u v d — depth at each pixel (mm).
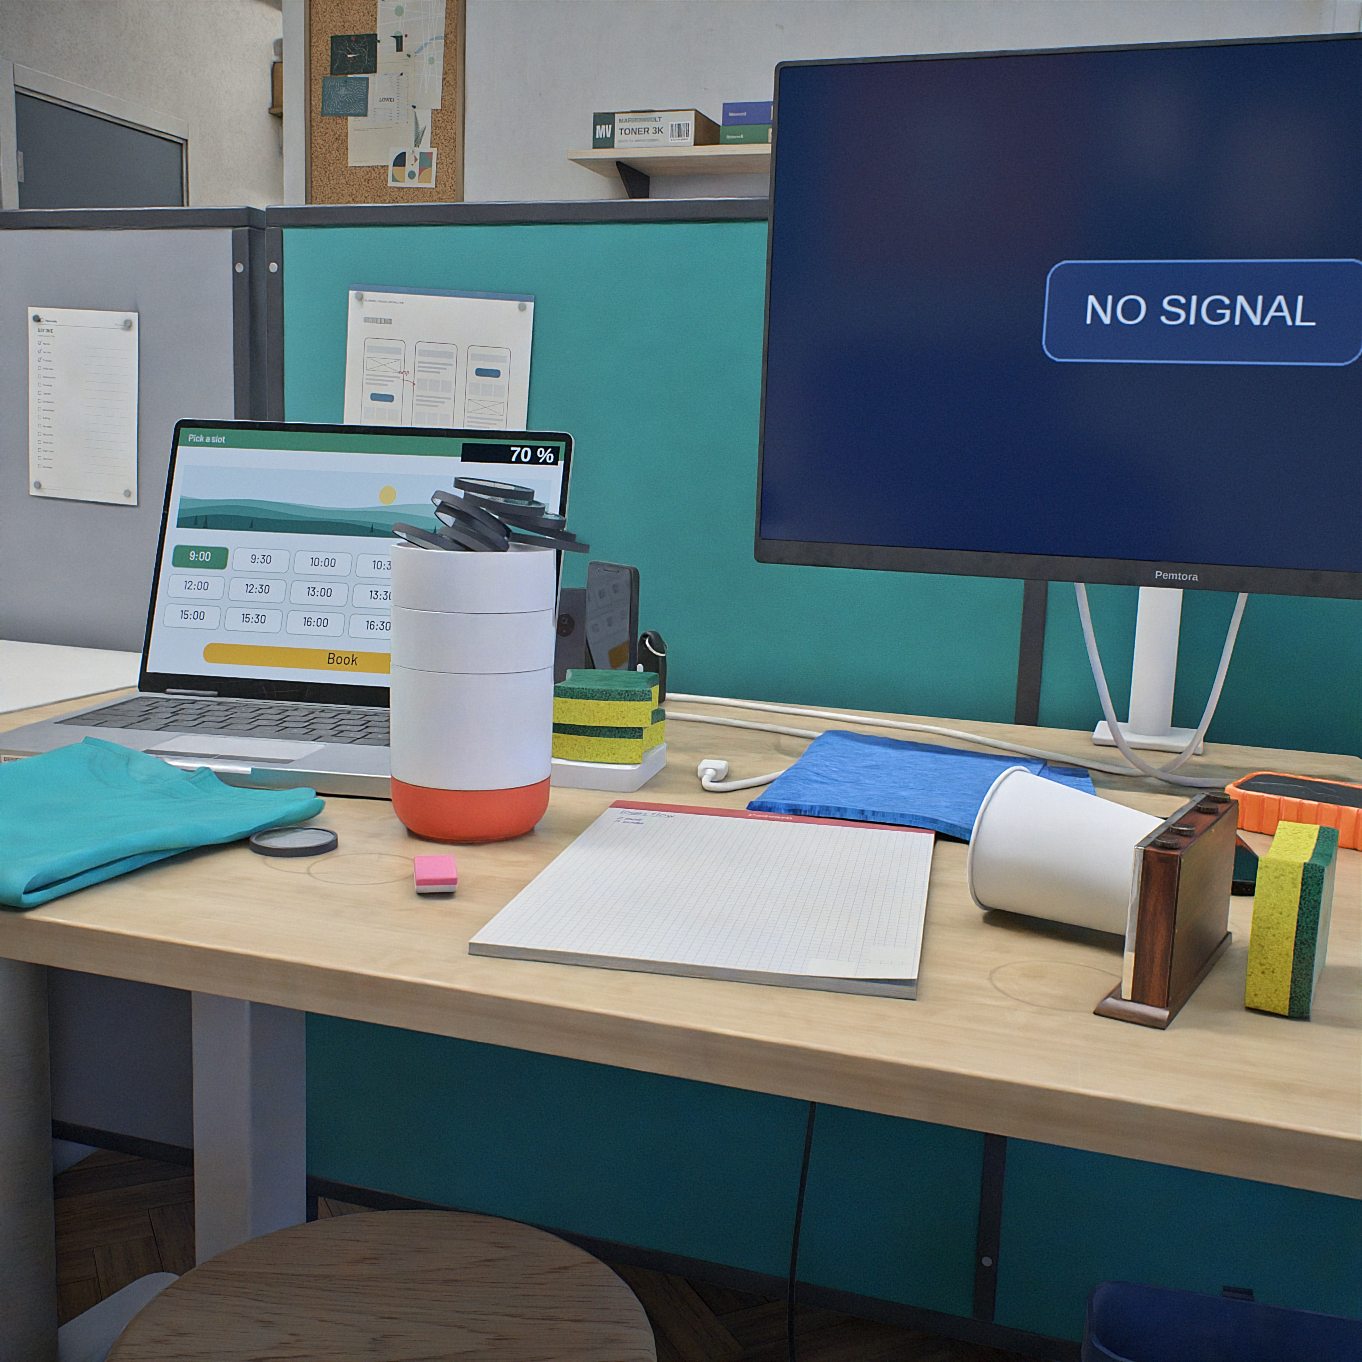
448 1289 859
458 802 884
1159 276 1013
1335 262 977
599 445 1484
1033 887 754
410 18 4092
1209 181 995
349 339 1556
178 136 5853
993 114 1033
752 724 1294
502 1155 1634
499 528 901
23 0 5077
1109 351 1030
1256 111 980
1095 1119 579
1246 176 987
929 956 726
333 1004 687
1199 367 1013
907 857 878
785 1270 1542
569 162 4013
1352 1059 619
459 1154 1652
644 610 1492
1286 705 1309
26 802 919
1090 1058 610
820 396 1100
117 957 724
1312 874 649
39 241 1666
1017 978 700
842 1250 1518
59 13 5235
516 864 857
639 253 1443
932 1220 1482
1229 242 996
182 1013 1750
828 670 1439
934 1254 1486
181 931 723
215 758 1026
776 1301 1740
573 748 1061
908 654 1412
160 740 1078
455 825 888
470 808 885
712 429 1444
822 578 1429
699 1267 1572
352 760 1035
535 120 4028
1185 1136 568
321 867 838
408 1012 674
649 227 1437
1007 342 1051
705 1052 629
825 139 1073
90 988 1790
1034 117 1025
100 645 1716
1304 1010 658
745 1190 1544
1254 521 1015
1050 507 1057
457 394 1525
